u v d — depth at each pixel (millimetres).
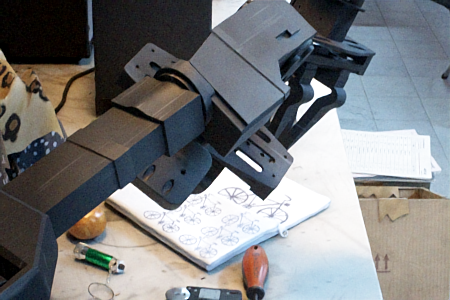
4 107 875
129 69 668
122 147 500
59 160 493
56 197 466
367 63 823
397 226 1699
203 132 571
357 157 2053
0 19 1282
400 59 3671
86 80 1287
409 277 1710
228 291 836
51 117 925
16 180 478
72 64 1338
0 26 1287
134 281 867
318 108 792
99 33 1103
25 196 467
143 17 1103
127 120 523
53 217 462
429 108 3261
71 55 1325
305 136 1178
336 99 786
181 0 1101
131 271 881
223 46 570
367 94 3329
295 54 614
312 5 754
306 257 930
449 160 2910
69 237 923
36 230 437
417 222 1703
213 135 567
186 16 1112
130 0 1089
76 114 1185
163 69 550
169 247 925
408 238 1703
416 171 2012
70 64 1337
